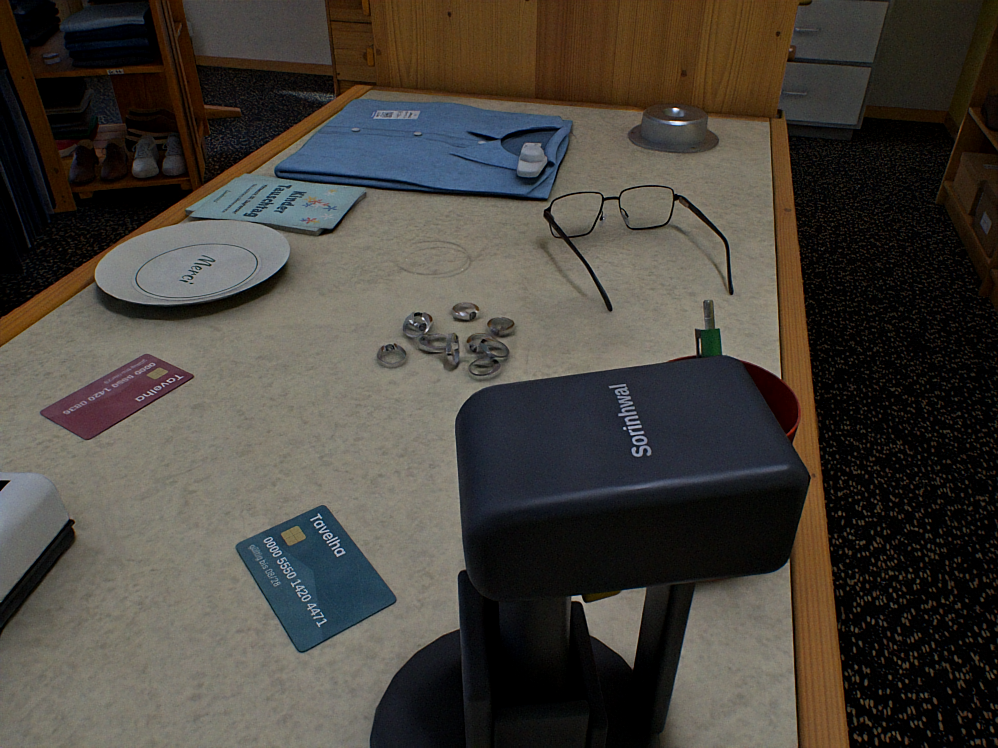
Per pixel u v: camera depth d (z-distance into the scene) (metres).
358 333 0.613
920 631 1.462
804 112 3.641
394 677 0.354
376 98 1.130
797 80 3.573
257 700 0.357
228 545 0.433
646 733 0.332
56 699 0.357
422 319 0.612
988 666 1.402
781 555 0.244
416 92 1.153
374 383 0.559
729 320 0.632
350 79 4.130
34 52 2.840
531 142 0.948
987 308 2.438
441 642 0.368
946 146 3.659
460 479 0.251
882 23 3.366
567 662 0.305
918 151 3.601
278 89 4.371
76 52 2.642
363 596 0.404
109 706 0.354
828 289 2.532
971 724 1.312
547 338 0.608
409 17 1.113
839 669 0.372
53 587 0.409
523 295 0.663
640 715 0.337
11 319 0.625
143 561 0.424
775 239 0.759
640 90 1.089
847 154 3.564
